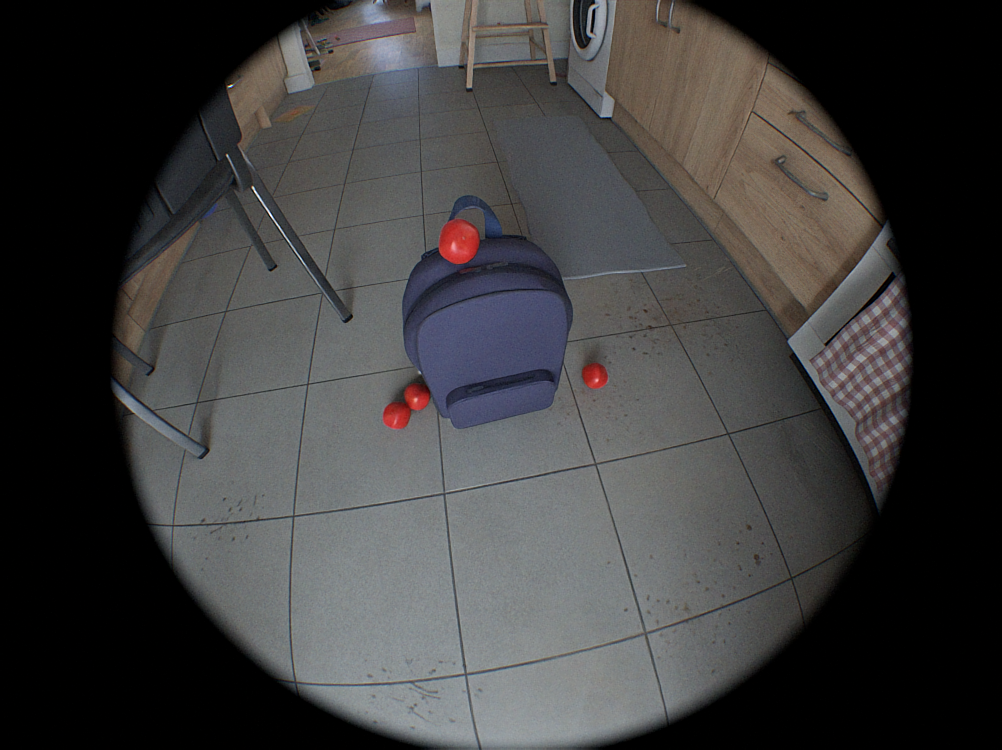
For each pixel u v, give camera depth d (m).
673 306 0.995
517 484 0.729
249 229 0.948
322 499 0.712
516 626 0.586
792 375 0.861
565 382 0.862
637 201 1.271
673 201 1.292
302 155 1.584
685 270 1.078
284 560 0.642
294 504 0.705
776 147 0.762
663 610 0.591
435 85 2.066
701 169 1.063
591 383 0.812
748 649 0.537
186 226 0.549
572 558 0.649
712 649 0.546
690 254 1.120
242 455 0.763
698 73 0.949
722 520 0.676
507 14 2.093
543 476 0.737
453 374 0.649
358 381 0.872
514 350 0.624
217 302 1.041
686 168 1.136
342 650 0.557
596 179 1.365
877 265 0.552
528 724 0.494
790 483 0.709
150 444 0.769
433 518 0.693
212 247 1.207
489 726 0.492
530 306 0.540
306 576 0.627
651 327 0.953
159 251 0.523
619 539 0.665
